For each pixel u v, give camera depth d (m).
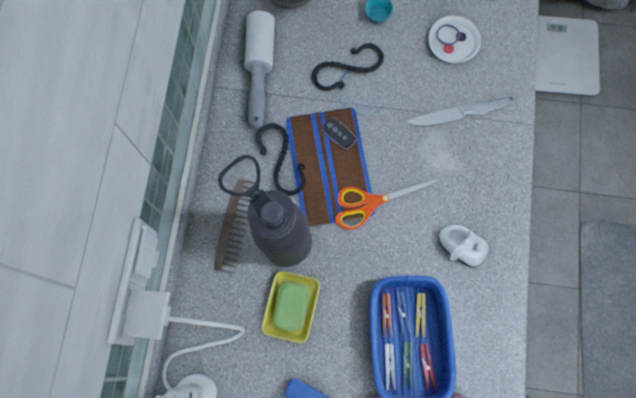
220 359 0.963
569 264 1.925
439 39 1.110
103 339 0.744
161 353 0.958
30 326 0.555
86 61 0.602
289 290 0.966
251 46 1.060
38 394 0.588
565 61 2.094
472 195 1.042
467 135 1.072
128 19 0.698
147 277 0.836
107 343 0.760
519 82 1.101
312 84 1.096
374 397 0.946
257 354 0.966
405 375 0.942
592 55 2.102
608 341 1.854
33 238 0.540
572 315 1.882
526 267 1.009
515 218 1.032
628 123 2.058
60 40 0.545
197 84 1.041
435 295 0.976
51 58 0.533
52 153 0.555
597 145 2.035
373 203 1.024
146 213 0.848
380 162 1.057
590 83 2.073
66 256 0.611
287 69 1.103
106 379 0.773
